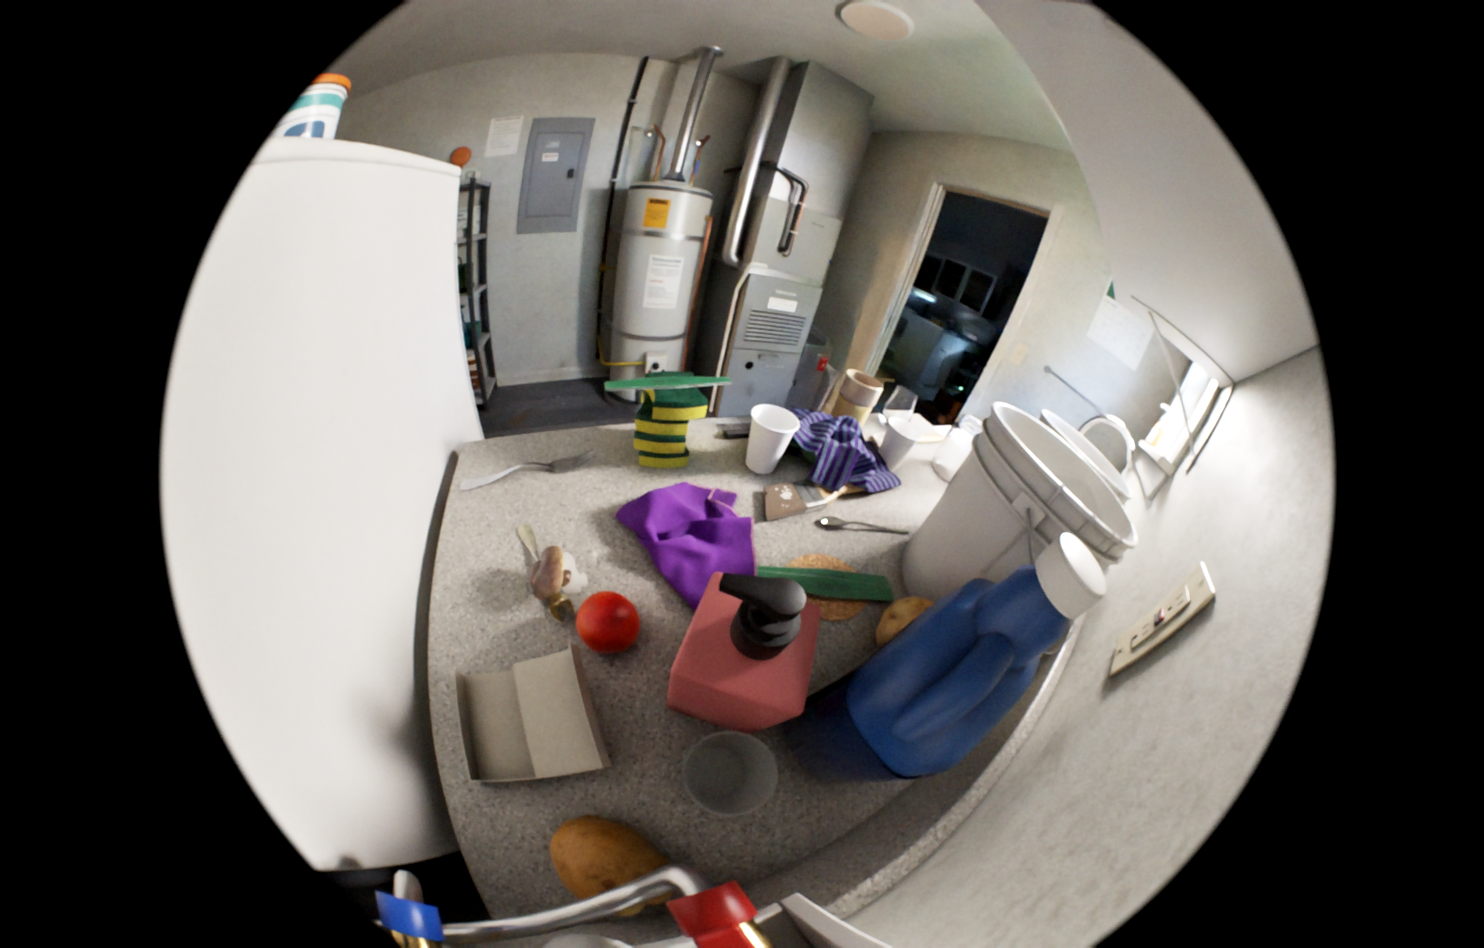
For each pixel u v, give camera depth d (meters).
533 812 0.128
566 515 0.359
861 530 0.458
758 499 0.459
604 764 0.154
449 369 0.379
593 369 2.368
